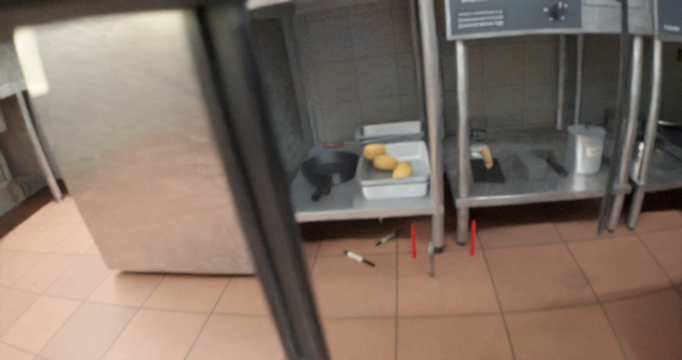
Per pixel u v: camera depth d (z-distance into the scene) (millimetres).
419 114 1641
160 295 1218
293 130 1633
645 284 849
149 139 1021
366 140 1568
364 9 1533
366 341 920
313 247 1358
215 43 296
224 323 1056
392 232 1364
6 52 2202
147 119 991
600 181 1058
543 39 1450
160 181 1084
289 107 1598
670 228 1018
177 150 1022
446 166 1357
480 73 1573
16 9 96
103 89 970
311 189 1364
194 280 1275
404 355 859
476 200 1112
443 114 1585
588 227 1157
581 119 1573
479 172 1244
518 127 1651
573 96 1533
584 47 1340
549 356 756
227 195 1064
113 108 993
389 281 1120
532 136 1491
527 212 1320
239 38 287
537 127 1634
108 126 1025
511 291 980
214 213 1104
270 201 347
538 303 915
